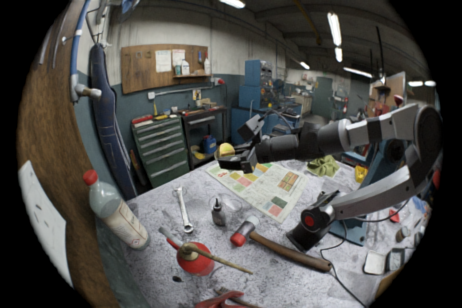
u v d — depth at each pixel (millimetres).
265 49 2790
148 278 160
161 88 1570
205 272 188
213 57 1947
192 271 168
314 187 461
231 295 138
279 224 336
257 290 163
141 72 1258
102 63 380
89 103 388
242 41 2219
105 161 517
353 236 211
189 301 129
